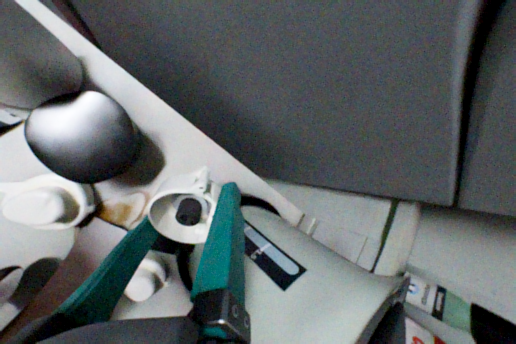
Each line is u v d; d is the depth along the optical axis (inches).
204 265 2.33
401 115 4.26
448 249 8.41
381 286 3.56
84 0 6.69
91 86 5.64
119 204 6.72
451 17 2.23
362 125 5.55
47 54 3.78
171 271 8.14
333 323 2.80
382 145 5.75
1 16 3.10
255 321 3.58
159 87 12.26
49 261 5.24
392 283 3.81
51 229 4.66
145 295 5.93
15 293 4.94
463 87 2.86
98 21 7.62
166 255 7.98
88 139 4.32
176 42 6.52
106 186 6.39
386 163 6.43
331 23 3.27
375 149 6.16
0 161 4.53
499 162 3.55
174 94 12.03
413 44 2.70
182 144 8.08
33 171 4.88
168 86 11.25
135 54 9.15
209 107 11.00
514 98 2.62
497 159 3.52
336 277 3.85
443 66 2.70
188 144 8.24
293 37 4.11
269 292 3.96
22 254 4.90
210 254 2.51
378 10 2.57
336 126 6.37
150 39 7.07
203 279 2.08
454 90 2.91
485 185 4.24
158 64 9.04
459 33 2.32
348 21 3.03
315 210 13.35
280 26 3.98
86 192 5.44
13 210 3.79
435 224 9.65
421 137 4.38
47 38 3.83
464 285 7.30
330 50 3.90
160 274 6.94
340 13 2.97
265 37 4.53
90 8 6.97
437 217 9.77
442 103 3.24
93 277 2.67
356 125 5.72
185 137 8.13
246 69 6.20
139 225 4.45
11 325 4.35
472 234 8.02
